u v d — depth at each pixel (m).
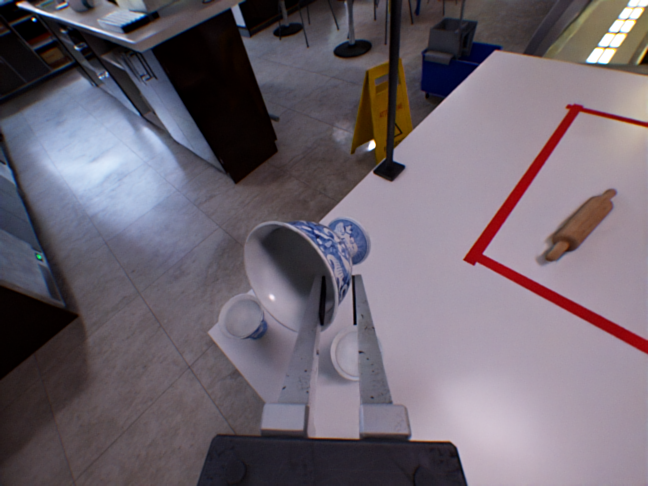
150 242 1.757
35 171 2.542
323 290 0.170
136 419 1.173
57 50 3.937
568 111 0.716
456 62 1.756
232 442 0.086
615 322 0.428
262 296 0.199
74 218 2.033
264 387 0.462
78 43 2.194
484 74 0.875
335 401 0.433
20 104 3.675
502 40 2.467
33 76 3.852
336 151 1.958
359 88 2.390
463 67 1.750
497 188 0.613
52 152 2.698
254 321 0.490
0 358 1.331
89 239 1.873
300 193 1.779
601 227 0.521
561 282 0.477
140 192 2.073
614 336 0.418
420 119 2.007
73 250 1.838
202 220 1.790
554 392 0.392
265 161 2.030
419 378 0.432
